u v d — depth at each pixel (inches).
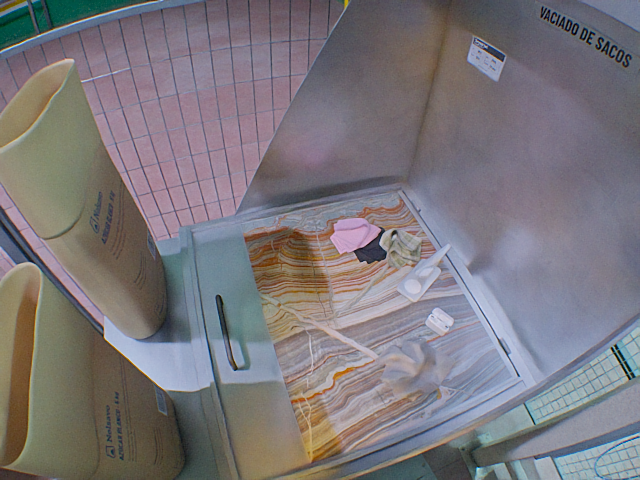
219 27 205.93
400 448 26.42
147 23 226.37
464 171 35.10
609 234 19.97
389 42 30.40
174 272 37.22
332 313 34.07
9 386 11.44
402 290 35.62
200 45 180.87
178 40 189.55
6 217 31.25
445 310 34.86
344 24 27.67
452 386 29.71
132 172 103.13
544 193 25.38
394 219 42.59
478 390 29.44
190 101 133.49
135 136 116.56
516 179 28.14
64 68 20.00
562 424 34.17
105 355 18.53
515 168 27.91
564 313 25.55
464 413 28.39
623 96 15.99
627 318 19.25
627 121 16.32
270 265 37.25
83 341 16.08
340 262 38.03
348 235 38.94
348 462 25.57
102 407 15.86
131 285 25.84
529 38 21.62
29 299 14.91
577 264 23.44
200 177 102.26
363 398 28.86
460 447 58.09
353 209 43.25
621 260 19.28
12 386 11.67
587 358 10.76
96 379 16.35
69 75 17.83
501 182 30.13
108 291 24.09
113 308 25.85
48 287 13.69
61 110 16.54
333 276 36.83
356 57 30.80
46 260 79.14
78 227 18.80
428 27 30.03
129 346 31.21
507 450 45.88
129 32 212.51
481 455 53.60
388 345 32.19
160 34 201.56
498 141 29.01
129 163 106.12
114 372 18.83
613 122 17.40
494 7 23.55
